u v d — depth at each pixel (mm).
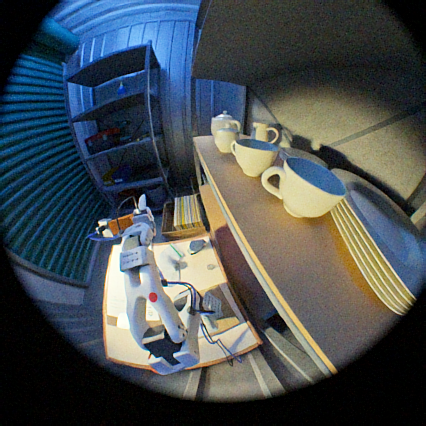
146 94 396
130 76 414
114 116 532
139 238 89
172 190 1196
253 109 525
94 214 410
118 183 622
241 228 87
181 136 1028
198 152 324
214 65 257
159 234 720
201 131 1097
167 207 934
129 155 828
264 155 131
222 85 830
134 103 518
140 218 138
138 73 440
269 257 57
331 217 75
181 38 378
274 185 152
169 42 361
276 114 382
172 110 837
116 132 491
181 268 188
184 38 387
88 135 397
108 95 378
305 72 167
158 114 792
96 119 383
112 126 570
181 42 413
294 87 242
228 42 124
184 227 631
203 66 259
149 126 517
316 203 55
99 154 375
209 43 127
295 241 65
